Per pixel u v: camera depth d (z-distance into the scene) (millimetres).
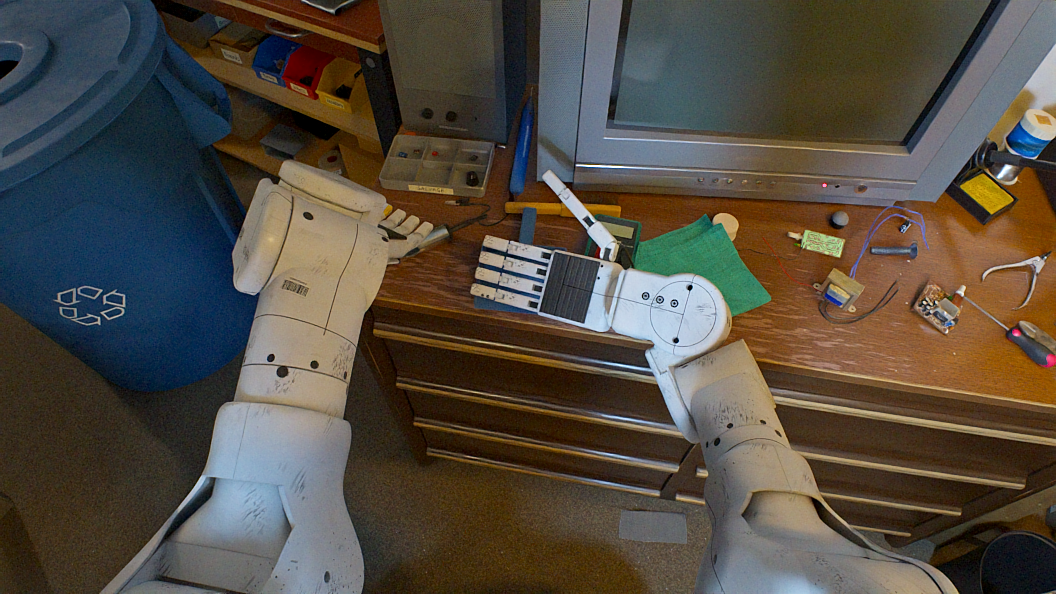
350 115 1464
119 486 1429
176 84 1128
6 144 902
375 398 1577
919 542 1365
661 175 854
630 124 802
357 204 497
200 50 1635
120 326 1290
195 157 1256
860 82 714
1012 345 763
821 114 761
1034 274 824
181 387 1587
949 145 776
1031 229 882
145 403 1558
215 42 1555
